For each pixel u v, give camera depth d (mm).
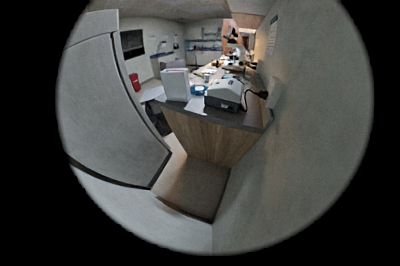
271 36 380
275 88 259
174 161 874
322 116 74
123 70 309
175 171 767
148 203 237
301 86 148
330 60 55
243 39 2245
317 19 50
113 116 282
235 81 394
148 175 509
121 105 335
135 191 276
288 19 165
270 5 274
